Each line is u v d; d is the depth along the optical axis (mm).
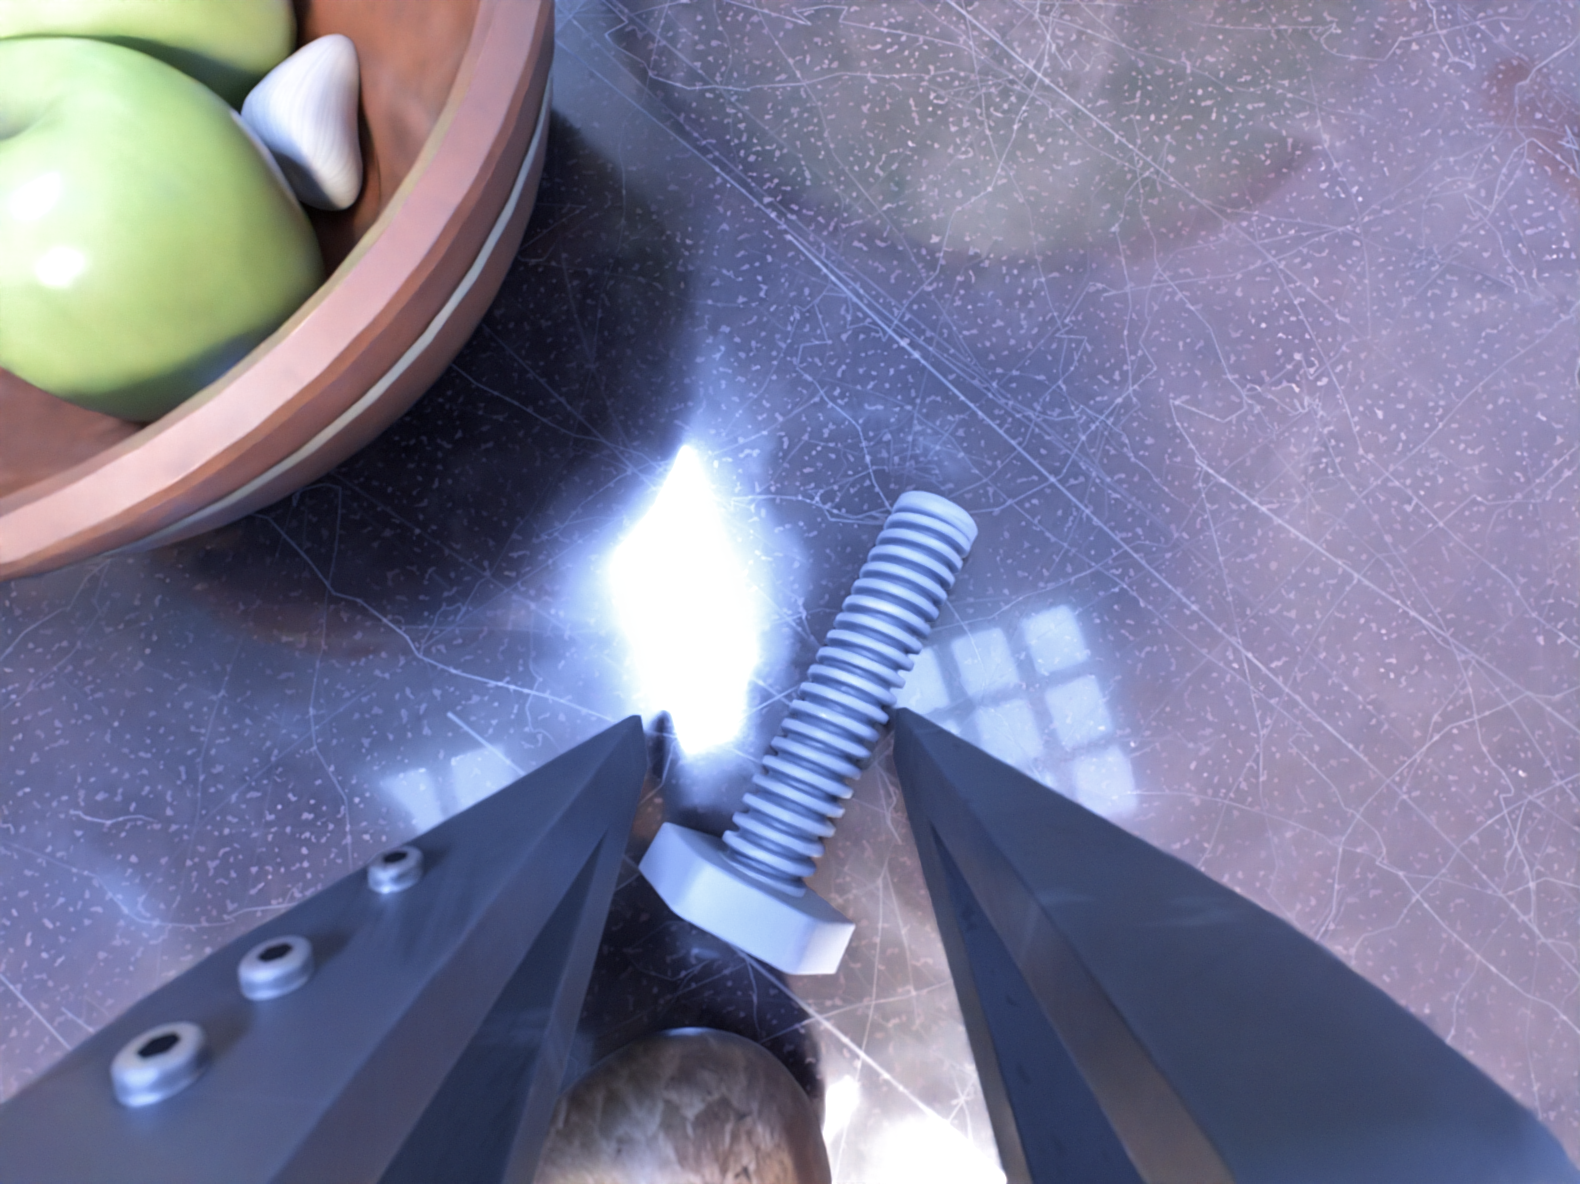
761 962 117
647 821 119
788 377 129
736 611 124
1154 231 135
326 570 123
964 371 131
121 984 114
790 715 122
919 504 114
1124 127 137
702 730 121
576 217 132
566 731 121
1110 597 126
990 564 126
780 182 134
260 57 112
